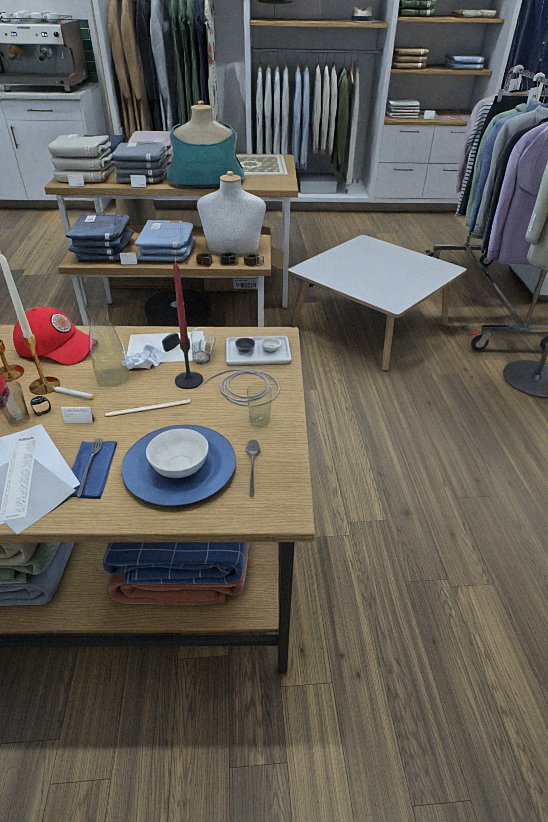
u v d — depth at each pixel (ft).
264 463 4.242
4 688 5.258
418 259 10.378
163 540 3.748
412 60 13.959
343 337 10.445
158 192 9.591
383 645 5.657
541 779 4.734
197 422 4.614
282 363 5.309
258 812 4.515
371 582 6.242
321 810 4.532
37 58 13.862
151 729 4.995
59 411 4.699
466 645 5.672
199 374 5.129
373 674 5.421
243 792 4.623
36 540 3.729
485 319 11.084
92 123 14.675
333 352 10.025
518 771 4.779
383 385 9.243
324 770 4.760
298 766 4.781
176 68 14.959
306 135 14.637
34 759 4.790
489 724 5.075
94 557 5.597
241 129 15.977
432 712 5.150
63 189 9.536
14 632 4.997
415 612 5.956
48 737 4.929
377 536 6.754
